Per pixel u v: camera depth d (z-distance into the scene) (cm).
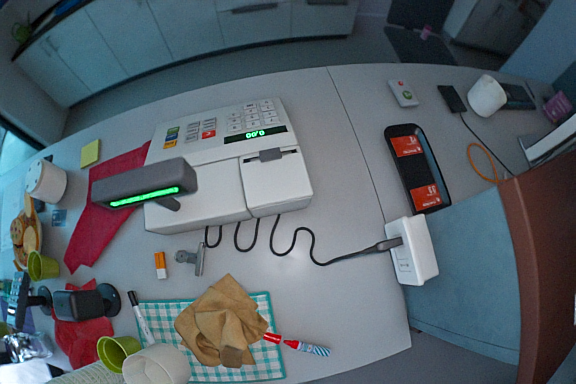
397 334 42.5
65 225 49.5
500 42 159.9
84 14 81.2
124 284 45.7
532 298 12.6
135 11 98.7
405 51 106.6
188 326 39.2
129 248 48.4
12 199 51.7
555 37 53.7
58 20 71.7
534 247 13.4
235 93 61.3
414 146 55.9
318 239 49.5
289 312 44.8
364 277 46.9
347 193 52.6
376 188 53.0
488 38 157.9
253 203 40.9
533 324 11.5
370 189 52.9
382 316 44.0
